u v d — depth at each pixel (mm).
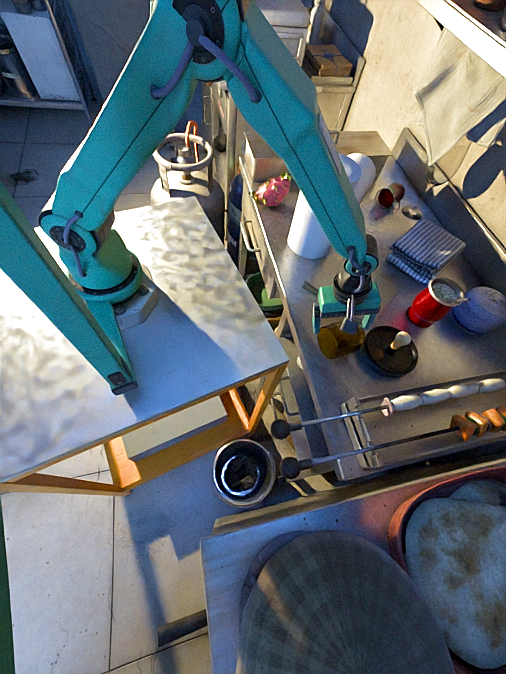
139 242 766
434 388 688
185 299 697
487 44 533
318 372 681
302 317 750
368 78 1274
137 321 638
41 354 596
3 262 235
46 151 2217
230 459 1323
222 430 1245
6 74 2083
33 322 628
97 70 1939
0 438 517
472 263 906
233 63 257
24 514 1161
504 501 476
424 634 273
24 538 1128
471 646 383
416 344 747
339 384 672
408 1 1046
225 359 635
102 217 418
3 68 2059
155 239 777
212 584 402
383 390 677
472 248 899
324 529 446
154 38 255
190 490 1258
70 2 1698
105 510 1192
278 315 1456
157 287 705
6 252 230
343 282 518
